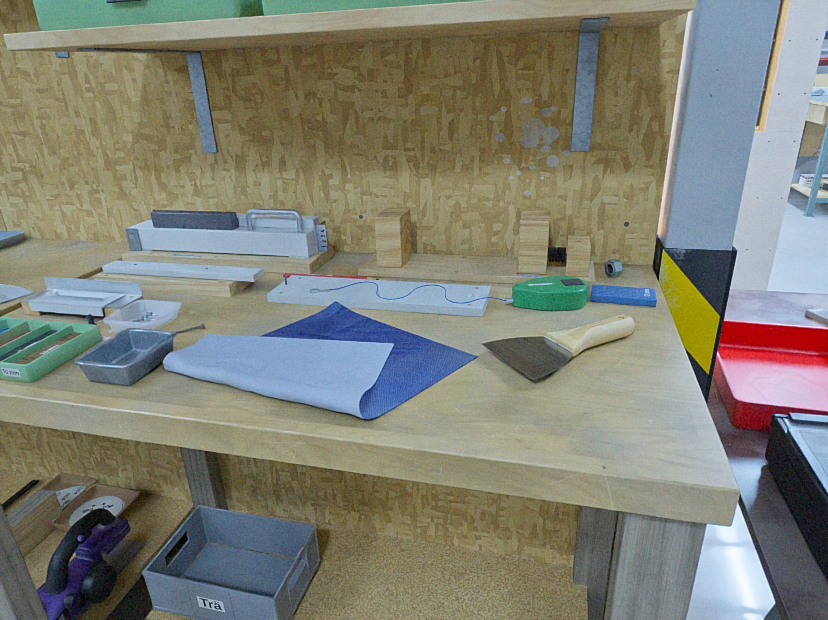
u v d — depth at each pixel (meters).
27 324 0.790
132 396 0.633
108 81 1.098
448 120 0.964
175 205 1.169
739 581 1.411
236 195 1.124
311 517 1.428
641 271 0.943
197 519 1.326
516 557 1.307
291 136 1.047
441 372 0.652
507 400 0.596
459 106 0.951
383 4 0.672
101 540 1.264
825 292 3.083
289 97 1.019
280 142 1.057
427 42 0.925
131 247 1.092
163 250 1.091
